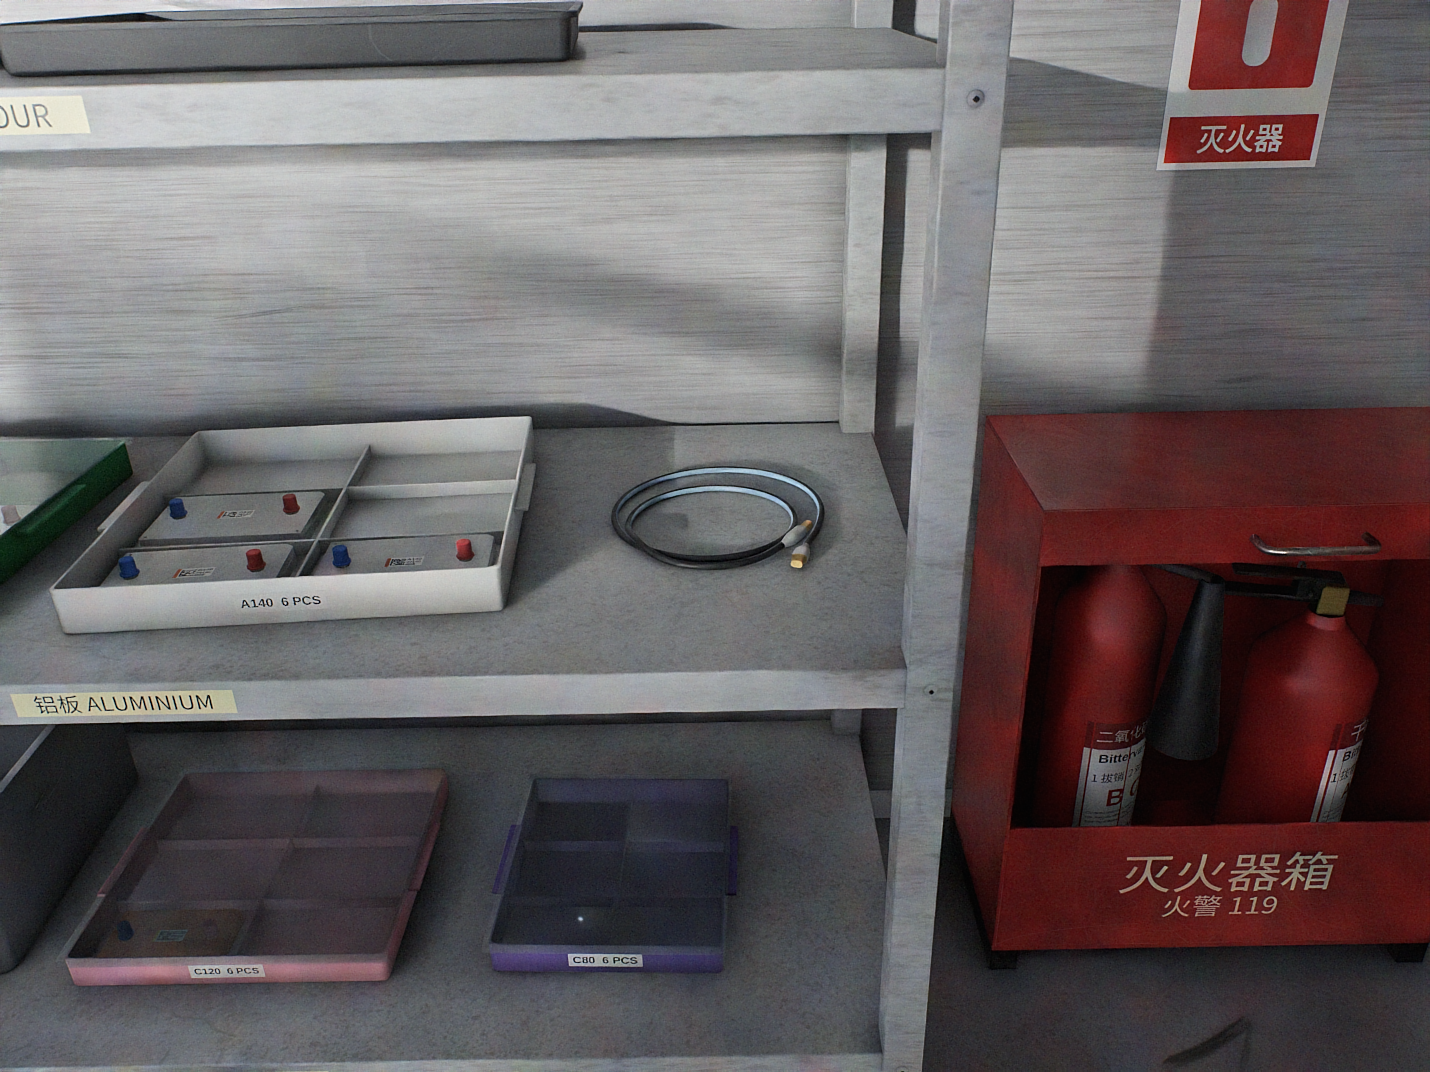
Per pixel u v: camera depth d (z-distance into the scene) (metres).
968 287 0.688
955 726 1.456
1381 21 1.089
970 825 1.345
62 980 1.084
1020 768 1.431
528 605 0.906
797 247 1.183
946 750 0.843
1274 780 1.247
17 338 1.223
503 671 0.821
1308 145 1.139
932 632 0.797
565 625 0.877
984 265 0.682
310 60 0.711
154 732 1.455
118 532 0.974
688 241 1.180
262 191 1.156
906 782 0.856
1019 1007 1.215
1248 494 1.030
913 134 1.134
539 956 1.070
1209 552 1.024
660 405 1.260
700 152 1.141
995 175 0.659
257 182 1.152
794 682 0.819
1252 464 1.091
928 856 0.888
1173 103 1.121
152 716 0.830
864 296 1.161
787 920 1.133
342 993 1.063
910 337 1.227
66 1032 1.030
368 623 0.886
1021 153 1.142
